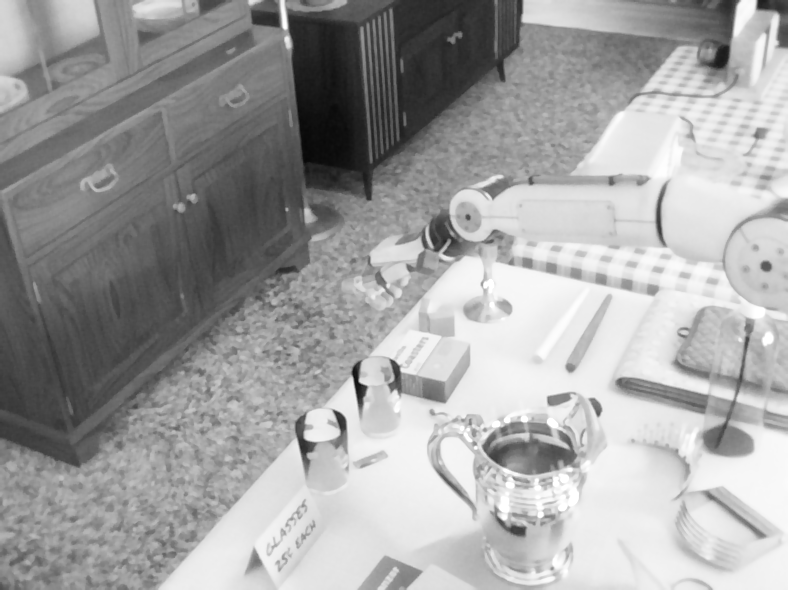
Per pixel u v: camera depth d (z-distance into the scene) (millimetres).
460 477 1471
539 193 1221
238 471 2615
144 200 2648
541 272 2008
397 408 1533
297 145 3494
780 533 1322
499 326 1782
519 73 4812
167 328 2856
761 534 1349
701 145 2337
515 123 4333
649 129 2030
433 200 3796
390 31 3574
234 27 2970
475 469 1261
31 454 2714
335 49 3455
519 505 1209
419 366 1622
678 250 1121
